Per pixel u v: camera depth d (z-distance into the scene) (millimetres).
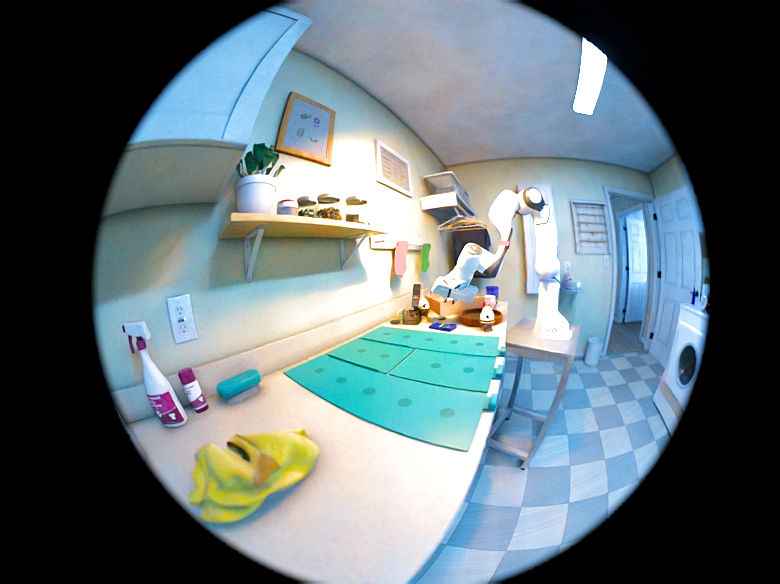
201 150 142
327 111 634
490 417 315
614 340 1649
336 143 742
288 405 372
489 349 618
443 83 788
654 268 923
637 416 406
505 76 589
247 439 169
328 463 224
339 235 740
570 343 640
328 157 697
